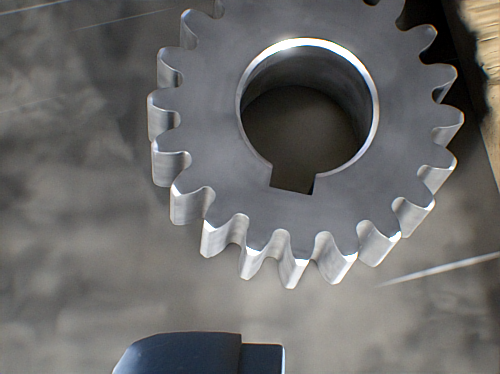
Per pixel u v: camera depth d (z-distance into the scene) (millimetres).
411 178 195
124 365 109
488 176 217
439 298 212
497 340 211
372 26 199
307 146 216
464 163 217
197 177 193
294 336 210
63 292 209
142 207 213
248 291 211
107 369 207
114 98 216
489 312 212
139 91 217
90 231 211
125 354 111
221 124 195
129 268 210
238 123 195
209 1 221
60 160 214
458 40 217
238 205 192
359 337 210
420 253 214
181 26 202
